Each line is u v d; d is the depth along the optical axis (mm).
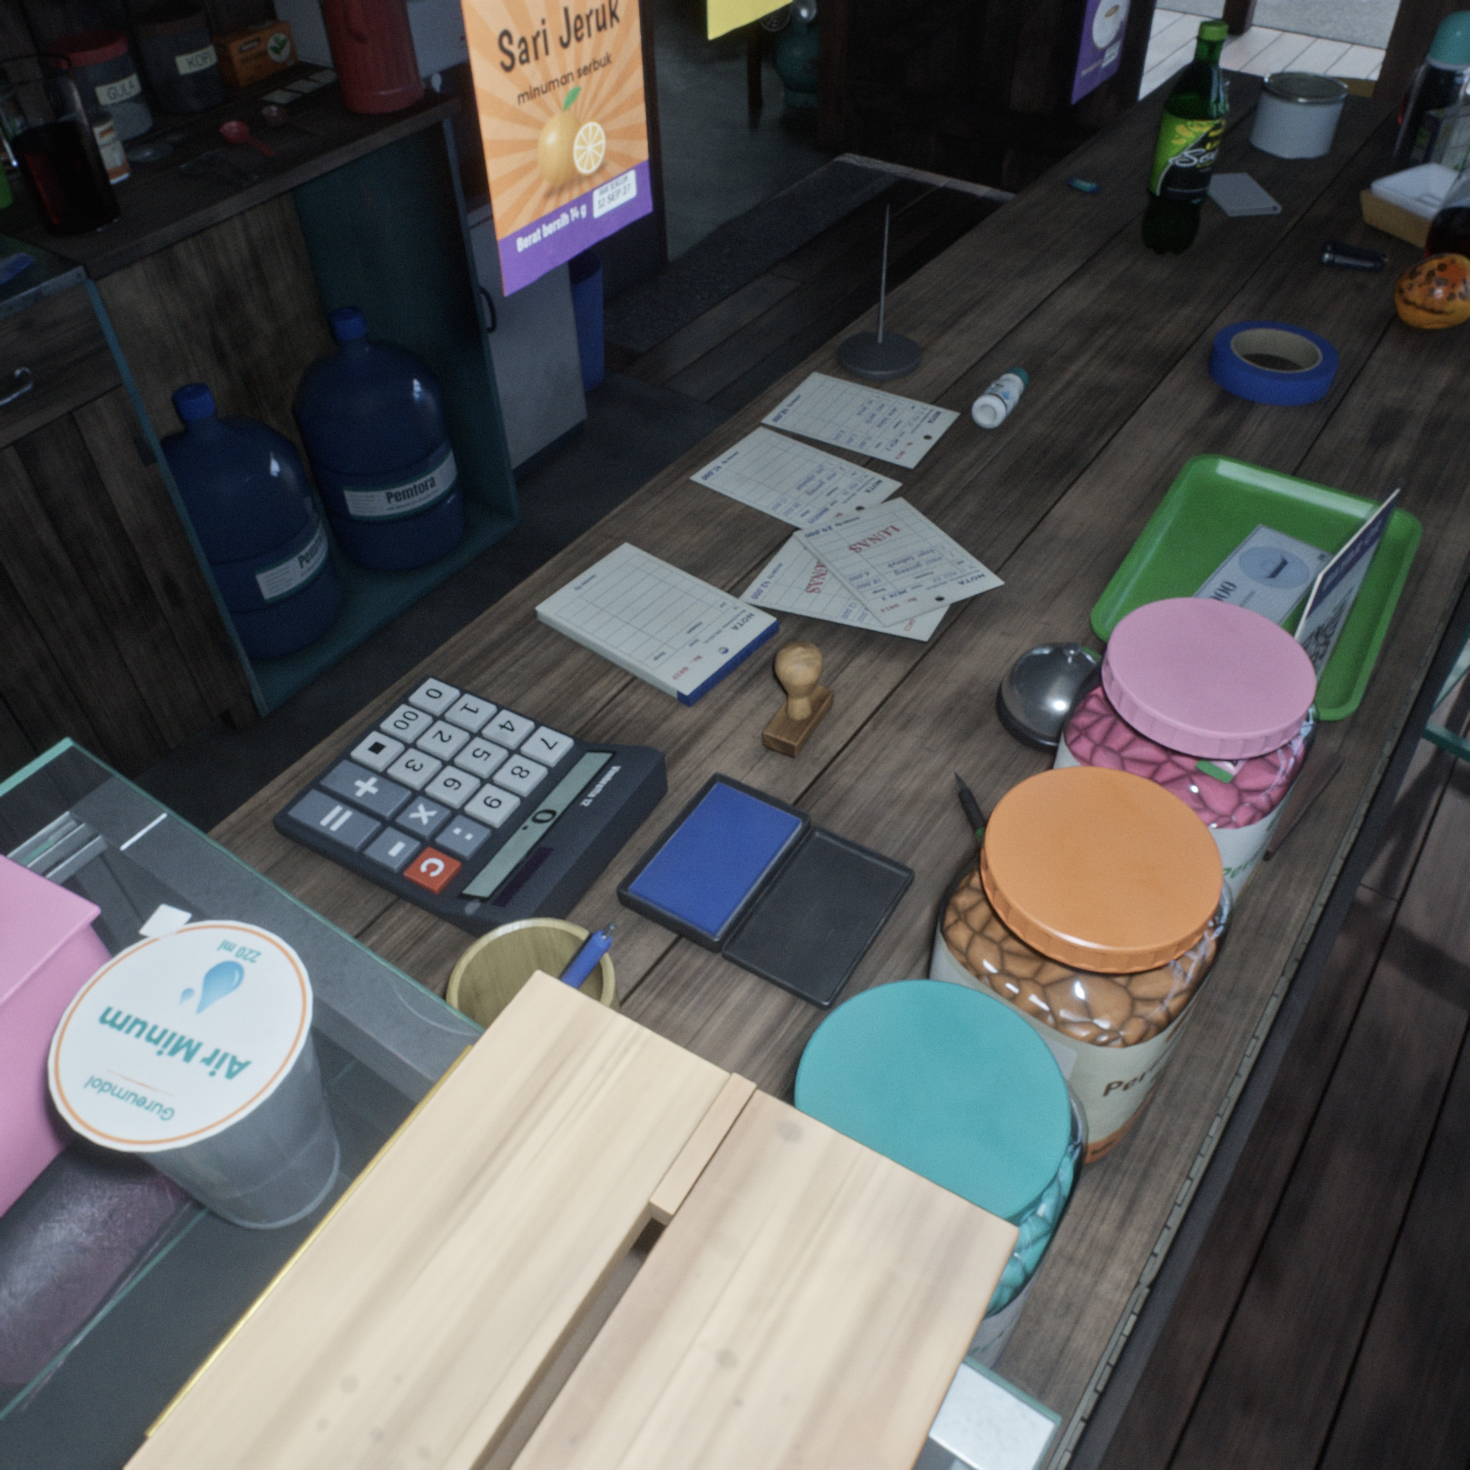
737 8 417
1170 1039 542
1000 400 1065
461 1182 265
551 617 905
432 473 2298
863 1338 241
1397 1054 1653
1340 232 1353
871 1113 442
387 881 734
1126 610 906
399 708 828
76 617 1748
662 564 946
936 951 568
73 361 1590
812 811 785
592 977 623
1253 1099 668
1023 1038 462
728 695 860
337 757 804
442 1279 251
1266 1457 1317
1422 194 1367
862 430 1087
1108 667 606
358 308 2157
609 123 387
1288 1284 1446
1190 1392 1368
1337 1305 1427
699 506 1015
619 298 3220
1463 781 1990
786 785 801
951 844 763
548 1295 248
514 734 808
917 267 3307
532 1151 270
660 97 4271
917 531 967
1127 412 1101
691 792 799
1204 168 1238
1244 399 1113
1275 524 975
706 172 3792
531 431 2600
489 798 769
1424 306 1155
